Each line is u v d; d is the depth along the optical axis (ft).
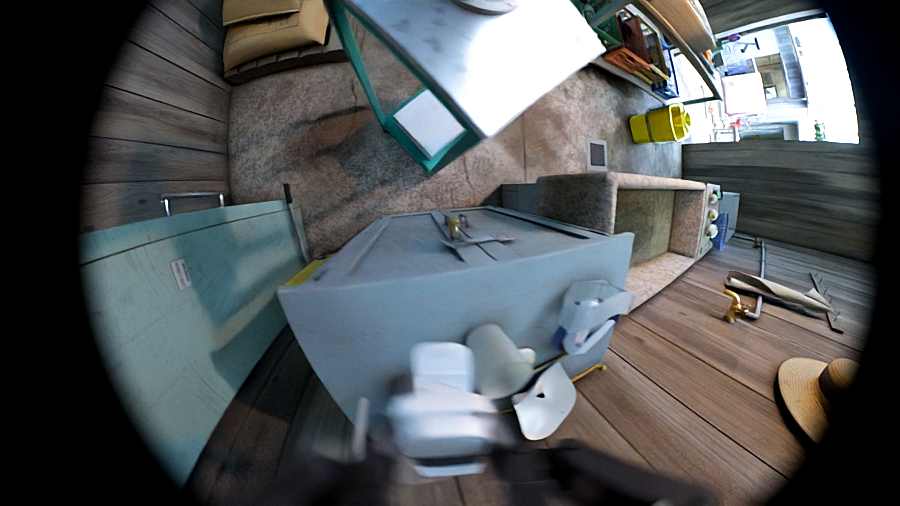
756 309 1.190
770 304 1.157
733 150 4.201
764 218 3.344
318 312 0.630
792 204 2.252
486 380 0.977
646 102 5.018
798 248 1.956
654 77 3.651
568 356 1.190
